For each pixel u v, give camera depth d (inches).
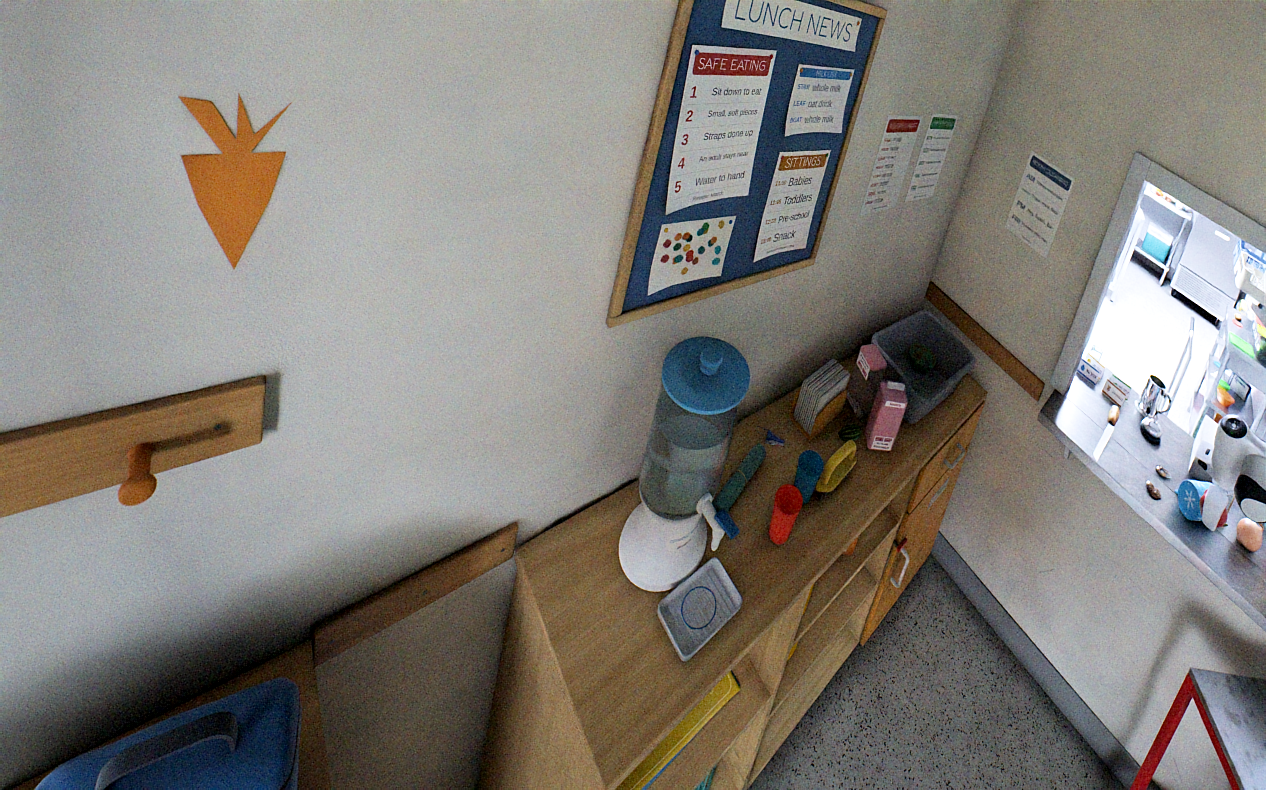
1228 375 159.02
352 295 26.43
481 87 28.59
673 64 37.24
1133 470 69.89
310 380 25.92
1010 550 81.66
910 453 64.73
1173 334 222.44
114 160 18.62
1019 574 80.61
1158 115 73.64
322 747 25.71
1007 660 78.73
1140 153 74.68
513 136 30.73
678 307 45.91
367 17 23.79
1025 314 82.73
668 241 42.04
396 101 25.64
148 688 23.48
